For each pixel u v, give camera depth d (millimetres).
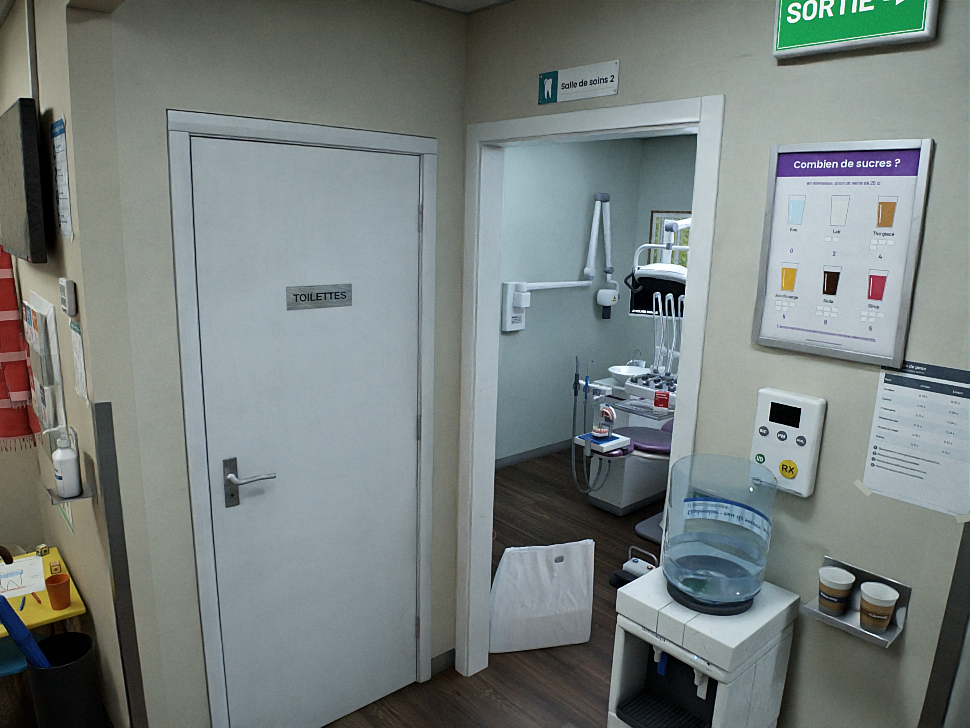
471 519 2532
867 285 1395
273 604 2150
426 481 2464
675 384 3533
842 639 1527
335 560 2280
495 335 2442
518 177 4579
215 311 1866
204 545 1946
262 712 2191
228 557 2019
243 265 1895
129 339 1726
